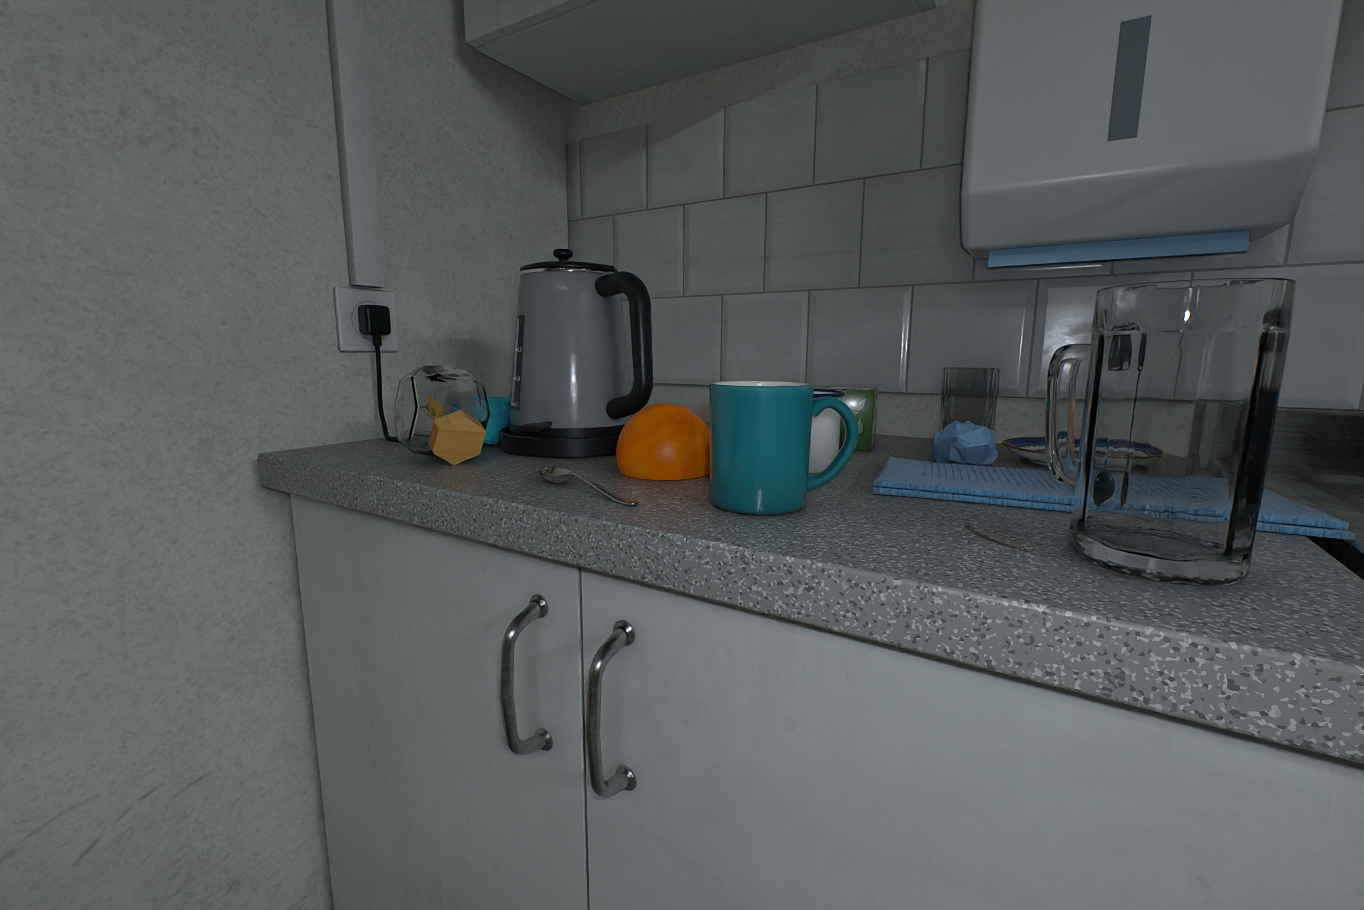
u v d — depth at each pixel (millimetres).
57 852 610
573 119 1110
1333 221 613
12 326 552
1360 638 258
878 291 858
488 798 603
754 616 409
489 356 1014
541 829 565
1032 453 632
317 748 792
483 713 588
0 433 551
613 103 1059
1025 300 764
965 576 327
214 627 710
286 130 726
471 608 575
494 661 567
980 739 341
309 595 745
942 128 787
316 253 768
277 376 742
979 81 649
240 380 709
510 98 1003
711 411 458
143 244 624
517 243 1043
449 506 523
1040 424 781
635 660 473
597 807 519
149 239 628
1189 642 260
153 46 617
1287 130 531
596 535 436
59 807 609
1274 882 280
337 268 791
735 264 969
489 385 1020
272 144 715
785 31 836
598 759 452
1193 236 616
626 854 508
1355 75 591
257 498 736
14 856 584
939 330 822
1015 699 329
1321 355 630
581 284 679
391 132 836
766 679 411
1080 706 312
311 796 826
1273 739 250
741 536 396
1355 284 611
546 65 939
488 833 611
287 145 728
